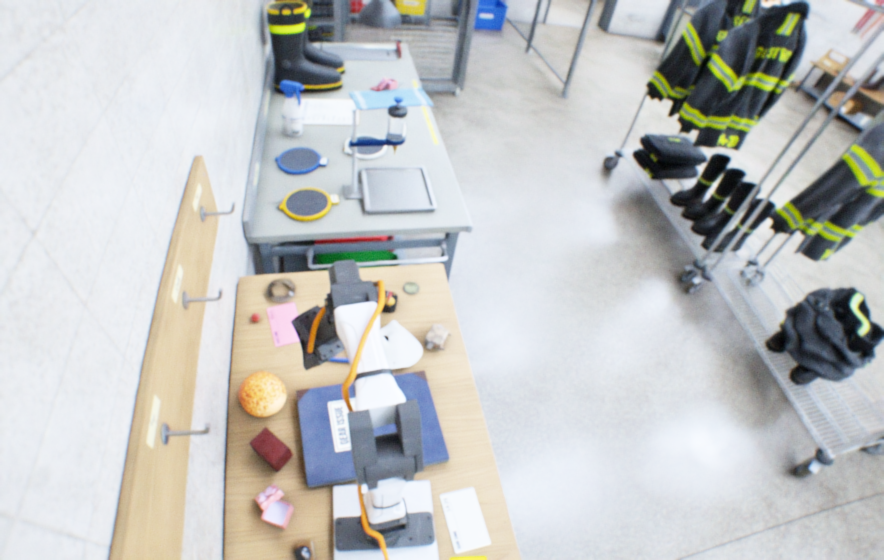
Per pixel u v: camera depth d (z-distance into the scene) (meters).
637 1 5.729
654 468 1.973
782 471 2.002
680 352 2.434
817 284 2.977
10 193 0.334
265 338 1.148
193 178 0.834
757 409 2.230
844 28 5.285
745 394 2.287
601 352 2.381
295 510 0.887
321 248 1.552
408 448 0.577
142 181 0.618
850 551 1.774
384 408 0.576
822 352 1.979
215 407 0.924
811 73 5.762
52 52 0.393
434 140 1.897
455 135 3.600
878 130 1.597
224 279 1.113
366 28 4.978
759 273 2.712
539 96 4.266
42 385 0.359
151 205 0.651
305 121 1.890
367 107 2.016
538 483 1.890
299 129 1.793
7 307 0.324
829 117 1.781
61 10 0.410
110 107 0.517
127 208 0.564
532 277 2.681
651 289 2.732
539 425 2.073
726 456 2.036
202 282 0.848
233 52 1.285
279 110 1.940
